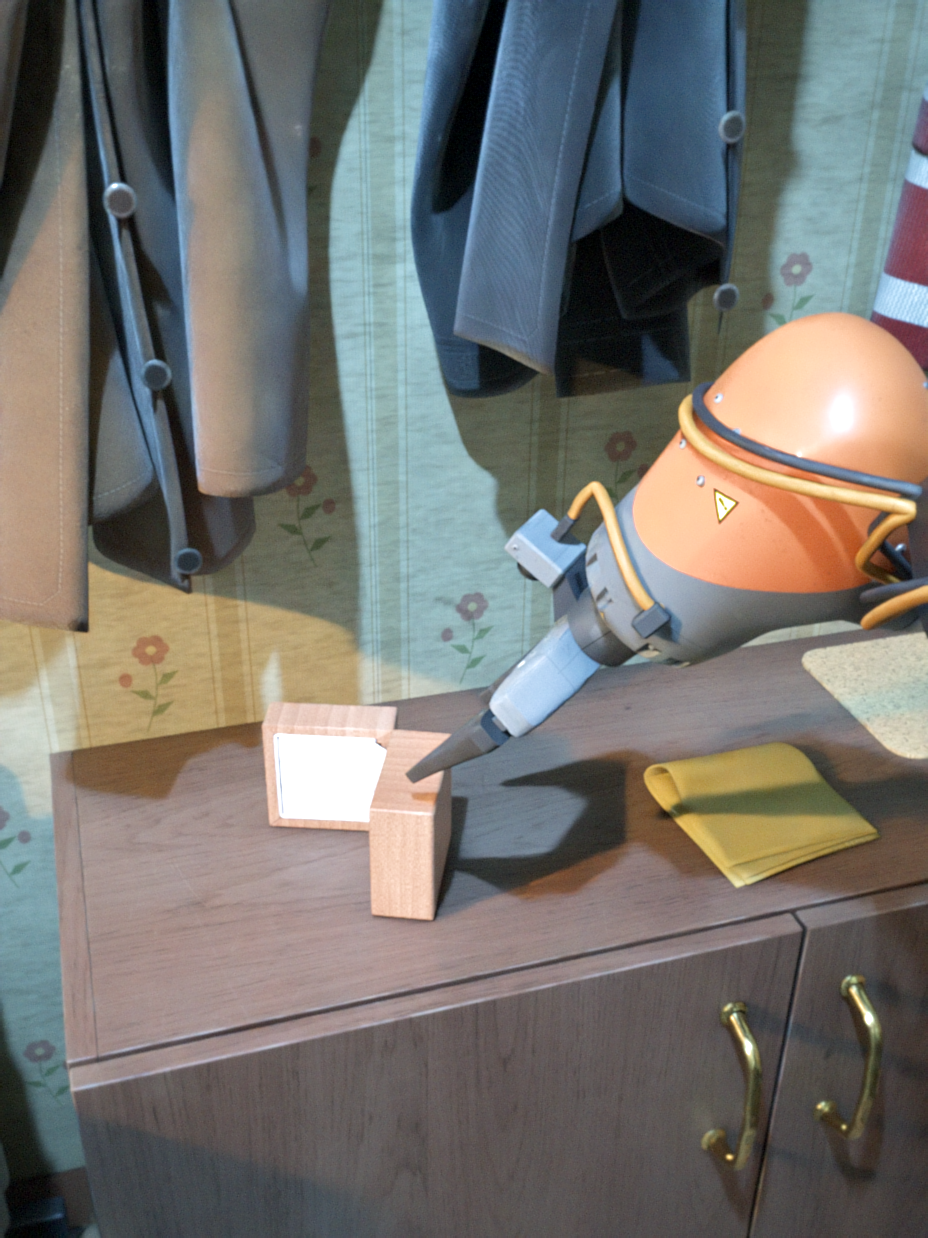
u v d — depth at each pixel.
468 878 0.921
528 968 0.851
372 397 0.985
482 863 0.935
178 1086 0.781
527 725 0.725
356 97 0.880
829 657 1.186
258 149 0.742
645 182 0.783
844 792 1.015
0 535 0.780
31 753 1.043
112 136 0.710
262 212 0.750
